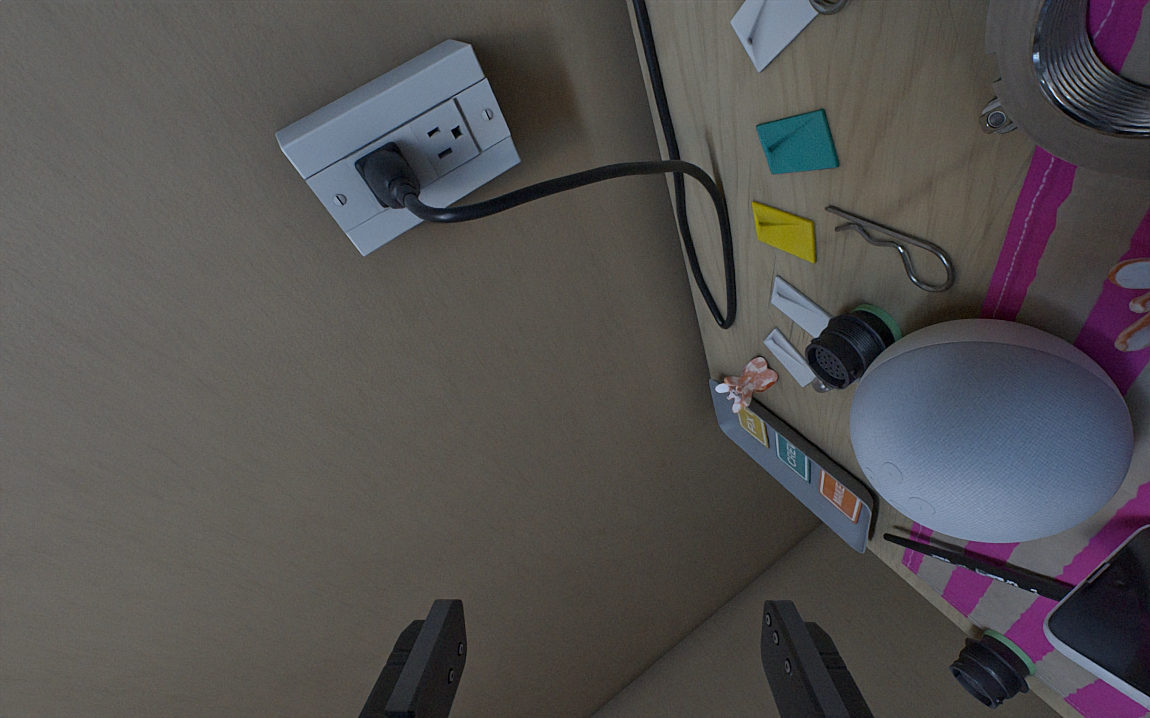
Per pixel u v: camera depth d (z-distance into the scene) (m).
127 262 0.286
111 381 0.312
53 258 0.271
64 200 0.262
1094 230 0.189
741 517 0.899
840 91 0.242
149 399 0.328
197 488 0.374
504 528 0.580
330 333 0.364
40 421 0.306
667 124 0.368
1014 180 0.202
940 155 0.220
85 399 0.311
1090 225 0.189
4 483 0.314
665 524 0.769
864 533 0.482
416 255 0.366
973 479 0.201
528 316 0.443
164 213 0.283
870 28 0.214
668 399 0.608
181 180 0.279
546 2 0.323
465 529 0.547
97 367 0.305
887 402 0.226
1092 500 0.197
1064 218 0.194
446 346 0.418
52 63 0.237
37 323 0.282
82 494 0.338
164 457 0.351
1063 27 0.153
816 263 0.328
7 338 0.279
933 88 0.207
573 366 0.502
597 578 0.751
